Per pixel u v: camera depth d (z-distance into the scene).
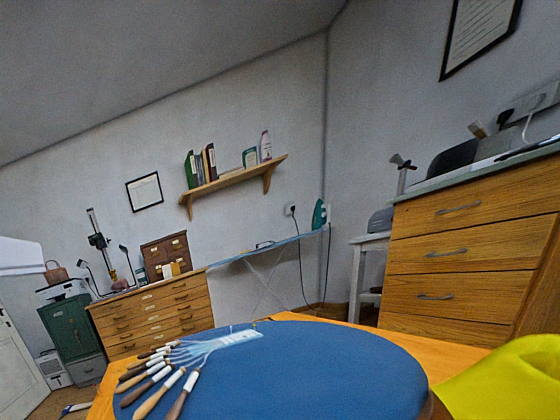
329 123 1.785
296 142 1.868
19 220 2.067
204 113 1.782
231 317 2.493
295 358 0.254
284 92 1.740
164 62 1.451
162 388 0.280
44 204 2.018
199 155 1.760
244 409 0.215
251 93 1.739
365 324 1.742
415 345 0.283
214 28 1.343
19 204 2.015
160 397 0.276
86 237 2.135
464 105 1.116
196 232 2.134
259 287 2.361
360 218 1.761
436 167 1.057
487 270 0.770
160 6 1.145
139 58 1.372
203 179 1.833
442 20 1.108
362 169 1.648
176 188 1.986
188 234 2.140
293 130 1.835
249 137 1.849
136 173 1.936
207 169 1.780
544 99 0.896
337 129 1.739
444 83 1.158
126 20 1.156
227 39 1.438
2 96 1.327
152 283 1.792
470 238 0.787
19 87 1.309
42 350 2.620
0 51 1.110
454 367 0.230
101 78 1.418
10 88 1.298
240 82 1.712
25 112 1.477
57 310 1.987
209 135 1.839
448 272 0.882
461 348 0.252
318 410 0.190
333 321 0.426
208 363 0.294
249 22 1.376
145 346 1.899
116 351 1.913
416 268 0.965
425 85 1.225
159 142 1.852
